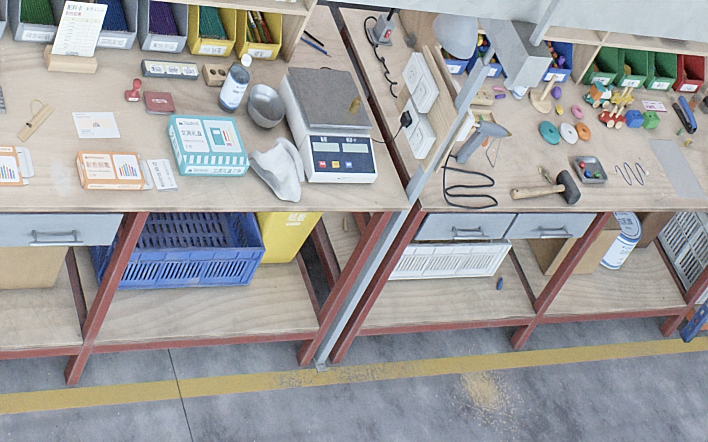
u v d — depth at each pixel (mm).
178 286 4381
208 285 4446
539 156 4790
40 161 3651
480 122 4464
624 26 1194
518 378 5175
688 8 1217
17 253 3979
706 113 5568
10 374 4114
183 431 4279
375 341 4942
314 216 4565
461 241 5109
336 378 4732
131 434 4179
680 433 5415
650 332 5753
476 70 4031
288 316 4546
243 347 4624
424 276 4979
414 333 5067
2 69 3810
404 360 4949
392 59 4752
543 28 1102
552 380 5260
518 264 5328
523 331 5222
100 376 4266
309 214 4544
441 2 1070
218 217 4678
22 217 3589
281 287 4618
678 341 5803
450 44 4346
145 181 3786
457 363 5070
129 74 4049
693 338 5868
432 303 4927
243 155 3976
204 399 4401
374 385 4797
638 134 5206
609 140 5079
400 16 4944
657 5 1194
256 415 4459
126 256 3887
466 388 5006
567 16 1150
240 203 3912
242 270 4487
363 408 4701
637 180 4989
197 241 4569
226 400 4441
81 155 3697
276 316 4520
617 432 5241
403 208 4255
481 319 5012
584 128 5020
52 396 4133
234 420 4403
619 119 5160
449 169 4491
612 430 5235
